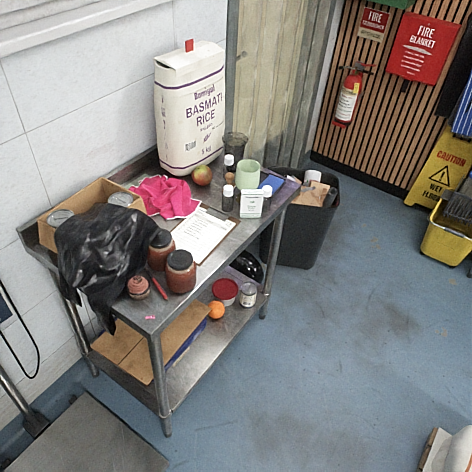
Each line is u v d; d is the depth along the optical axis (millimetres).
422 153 2656
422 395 1935
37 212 1293
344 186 2972
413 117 2563
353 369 2002
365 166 2929
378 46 2453
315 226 2141
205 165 1503
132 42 1298
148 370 1547
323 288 2328
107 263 1188
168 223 1379
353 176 3029
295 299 2264
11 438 1701
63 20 1069
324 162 3106
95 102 1284
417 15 2220
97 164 1405
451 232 2272
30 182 1223
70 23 1068
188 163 1498
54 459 1589
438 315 2249
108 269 1185
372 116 2696
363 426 1821
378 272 2433
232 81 1821
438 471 1553
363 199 2884
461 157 2476
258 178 1397
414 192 2760
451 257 2417
